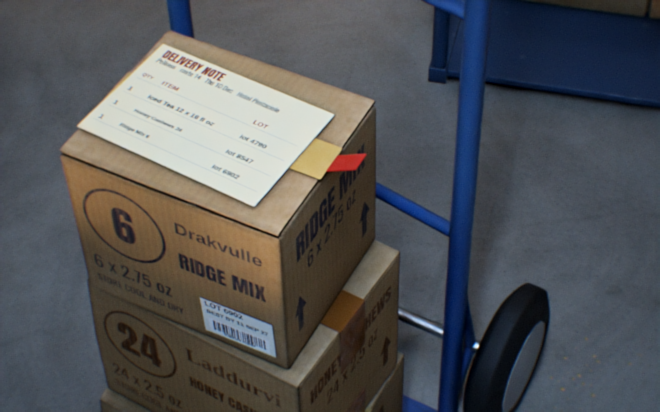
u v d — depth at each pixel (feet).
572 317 6.148
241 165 4.049
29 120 7.101
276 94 4.256
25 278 6.367
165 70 4.344
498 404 5.371
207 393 4.688
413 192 6.696
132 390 5.011
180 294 4.354
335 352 4.492
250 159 4.065
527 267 6.354
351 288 4.579
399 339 6.082
